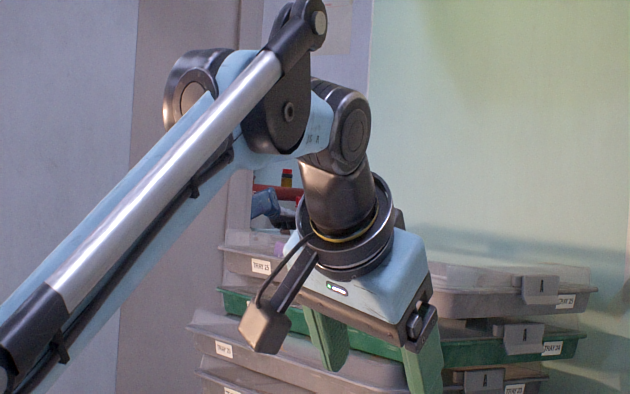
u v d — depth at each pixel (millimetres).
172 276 2651
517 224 1127
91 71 2463
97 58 2473
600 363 1042
